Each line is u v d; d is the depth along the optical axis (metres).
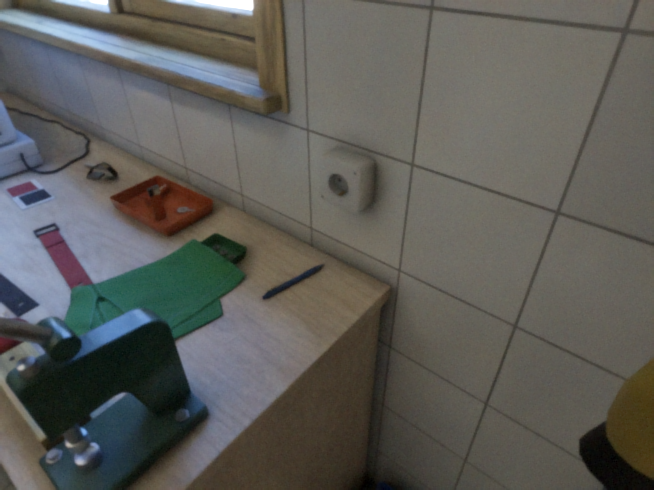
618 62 0.414
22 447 0.536
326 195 0.701
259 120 0.788
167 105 0.964
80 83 1.196
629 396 0.361
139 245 0.864
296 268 0.807
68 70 1.206
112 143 1.249
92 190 1.038
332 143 0.700
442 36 0.508
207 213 0.946
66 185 1.057
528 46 0.456
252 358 0.643
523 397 0.696
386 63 0.571
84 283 0.771
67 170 1.120
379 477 1.168
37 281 0.779
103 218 0.941
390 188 0.667
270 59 0.690
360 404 0.924
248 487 0.653
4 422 0.562
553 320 0.594
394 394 0.931
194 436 0.547
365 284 0.772
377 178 0.675
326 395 0.756
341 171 0.654
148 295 0.736
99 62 1.070
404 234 0.694
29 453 0.530
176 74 0.809
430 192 0.623
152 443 0.517
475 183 0.571
